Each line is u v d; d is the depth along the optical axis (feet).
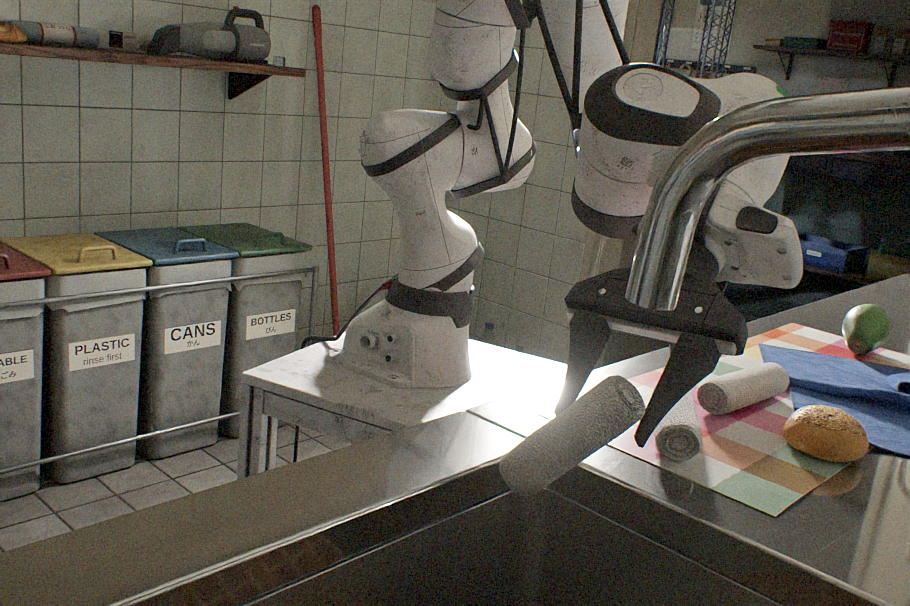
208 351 8.074
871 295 4.922
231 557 1.774
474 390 4.230
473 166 4.002
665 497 2.243
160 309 7.593
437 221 4.020
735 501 2.265
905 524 2.245
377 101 10.515
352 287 11.016
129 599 1.612
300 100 9.710
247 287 8.185
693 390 3.047
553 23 2.925
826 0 18.644
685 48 20.958
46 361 7.171
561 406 2.195
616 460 2.427
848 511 2.281
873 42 17.373
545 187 10.033
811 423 2.585
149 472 7.811
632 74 2.460
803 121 0.994
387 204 11.077
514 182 4.158
